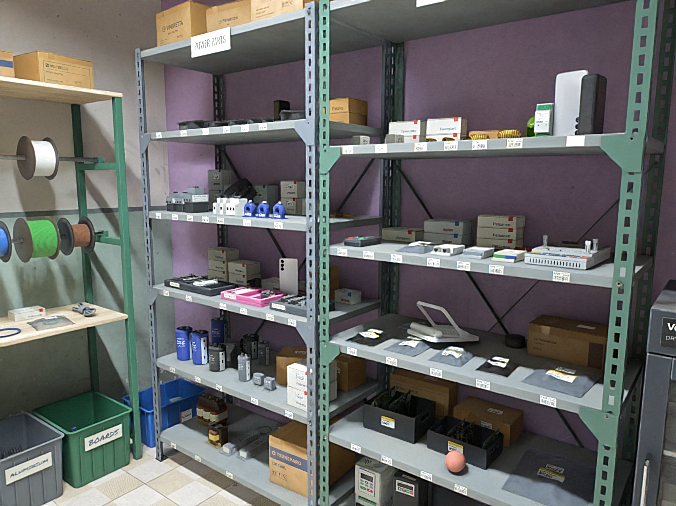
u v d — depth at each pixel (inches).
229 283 88.55
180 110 108.93
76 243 89.48
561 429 67.89
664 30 55.62
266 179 95.76
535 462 61.67
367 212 82.75
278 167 93.54
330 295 81.36
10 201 89.52
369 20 64.63
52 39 92.46
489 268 52.61
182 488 87.53
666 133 55.64
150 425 99.67
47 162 83.35
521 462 61.87
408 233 70.52
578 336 58.58
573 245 56.70
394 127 71.79
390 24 66.26
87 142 99.18
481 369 56.87
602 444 47.71
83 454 87.15
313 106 63.97
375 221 77.63
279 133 74.06
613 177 60.73
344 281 87.28
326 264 65.67
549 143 47.69
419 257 57.46
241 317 104.68
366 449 65.38
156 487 87.78
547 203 65.64
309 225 66.66
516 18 63.58
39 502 82.32
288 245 94.29
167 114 111.84
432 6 59.30
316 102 64.06
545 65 63.87
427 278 77.48
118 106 86.70
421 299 78.53
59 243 85.28
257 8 70.53
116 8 101.23
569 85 50.21
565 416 67.37
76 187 98.32
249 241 100.57
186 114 107.87
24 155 82.88
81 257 100.36
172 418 103.36
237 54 82.60
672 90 56.25
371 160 80.20
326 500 70.59
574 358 59.13
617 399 46.56
